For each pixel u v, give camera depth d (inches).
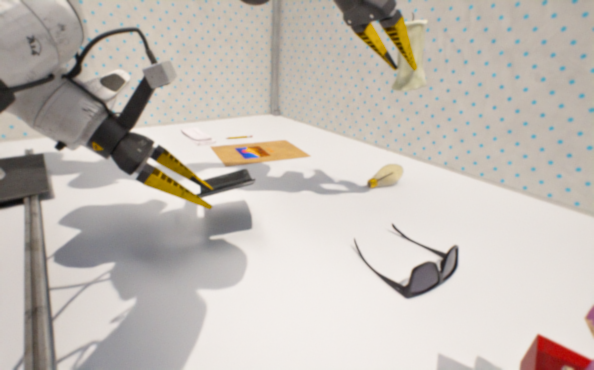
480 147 34.23
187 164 34.73
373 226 24.45
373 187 31.06
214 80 53.04
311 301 16.78
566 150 28.47
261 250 20.76
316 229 23.58
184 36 47.28
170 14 44.93
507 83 30.83
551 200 30.28
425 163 39.69
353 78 45.76
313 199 28.31
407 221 25.49
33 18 11.07
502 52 30.55
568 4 26.09
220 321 15.24
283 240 21.98
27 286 15.63
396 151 42.91
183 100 50.88
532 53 28.74
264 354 13.73
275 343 14.27
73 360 12.99
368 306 16.67
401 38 18.10
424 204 28.61
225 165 34.91
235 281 17.89
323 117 52.77
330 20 46.57
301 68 54.19
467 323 15.97
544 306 17.40
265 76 59.36
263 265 19.34
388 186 32.07
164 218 23.84
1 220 22.36
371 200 28.78
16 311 15.12
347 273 19.07
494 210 28.26
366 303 16.87
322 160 38.56
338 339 14.66
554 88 28.10
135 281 17.44
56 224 22.27
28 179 26.60
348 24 19.93
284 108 60.85
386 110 42.61
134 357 13.26
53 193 26.61
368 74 43.52
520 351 14.60
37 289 15.48
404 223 25.16
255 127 52.51
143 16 42.87
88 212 24.04
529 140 30.52
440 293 17.90
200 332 14.59
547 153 29.64
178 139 43.51
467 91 33.91
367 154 41.88
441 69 35.53
